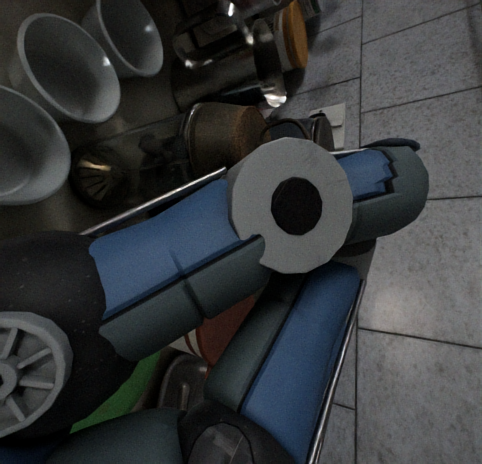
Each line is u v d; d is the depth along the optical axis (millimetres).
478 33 475
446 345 328
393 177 65
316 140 258
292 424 52
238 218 51
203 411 54
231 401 53
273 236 54
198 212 54
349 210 59
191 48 431
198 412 54
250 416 51
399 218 67
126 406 207
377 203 62
